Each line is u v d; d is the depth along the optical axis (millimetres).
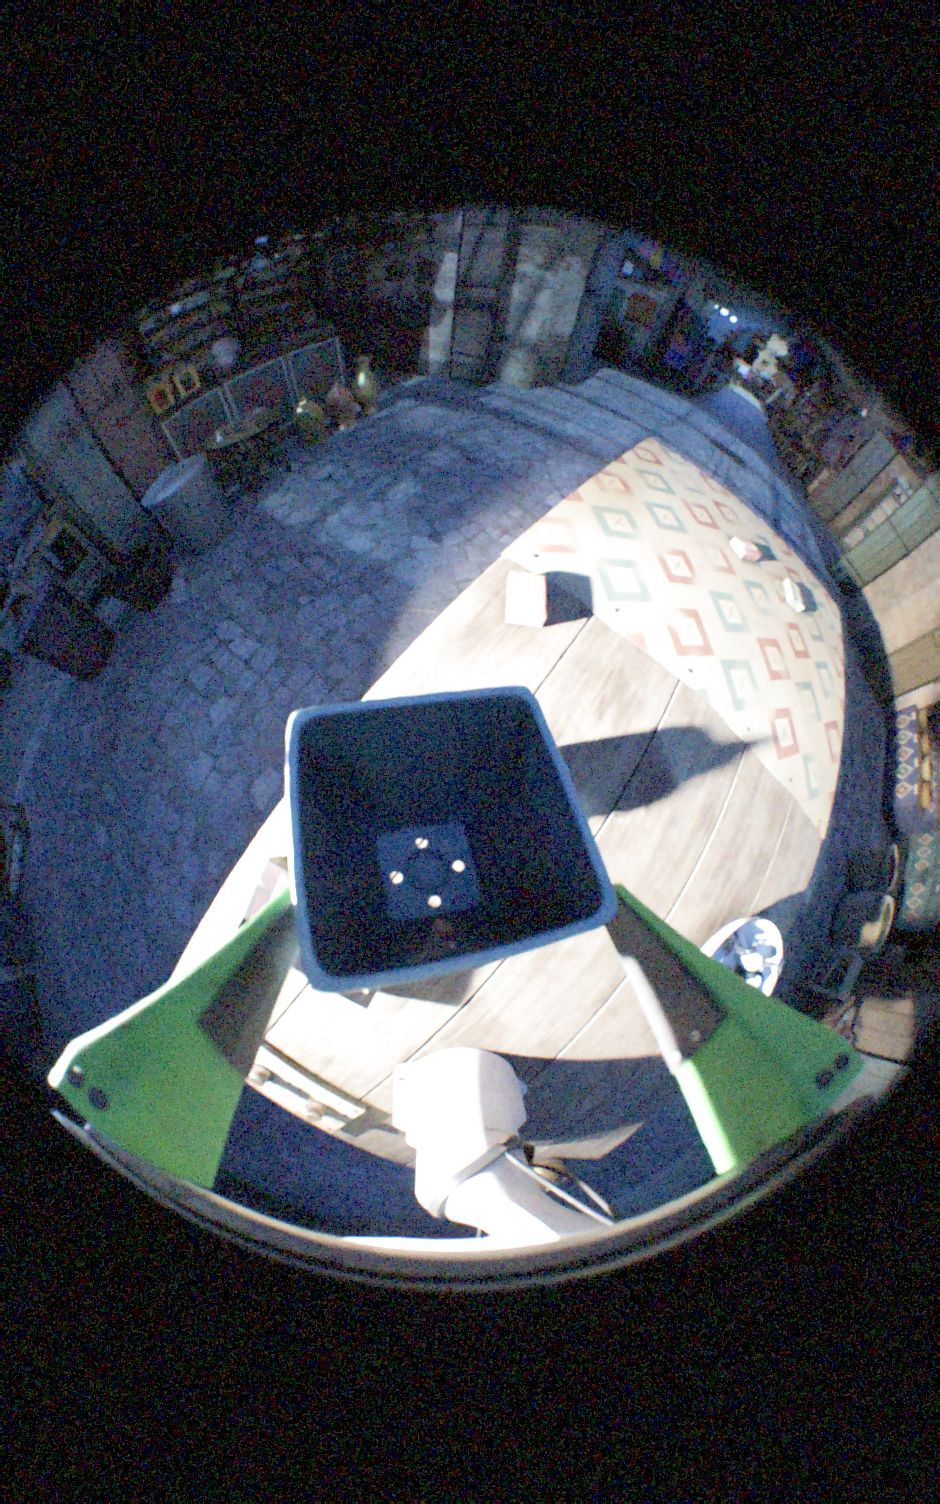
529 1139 281
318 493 1456
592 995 351
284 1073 279
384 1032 326
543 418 1793
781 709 461
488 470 1553
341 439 1597
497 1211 70
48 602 618
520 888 140
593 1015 344
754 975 305
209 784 1111
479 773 163
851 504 1625
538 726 117
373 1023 328
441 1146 161
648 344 2084
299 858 81
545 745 113
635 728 429
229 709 1179
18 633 522
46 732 1047
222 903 345
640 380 2607
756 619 502
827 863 1203
